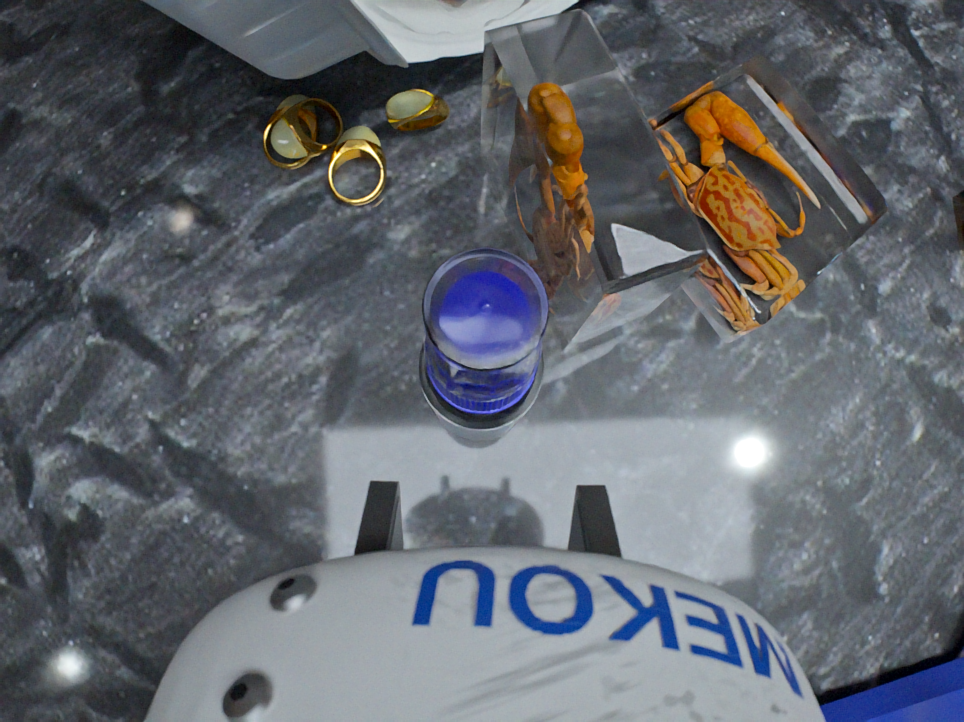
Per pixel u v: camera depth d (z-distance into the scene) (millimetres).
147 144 218
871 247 216
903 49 236
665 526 197
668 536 197
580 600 51
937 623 191
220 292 208
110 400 200
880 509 199
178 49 226
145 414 200
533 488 199
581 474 200
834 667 188
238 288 208
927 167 224
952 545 196
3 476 194
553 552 59
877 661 189
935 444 203
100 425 199
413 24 226
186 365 203
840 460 202
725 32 232
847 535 197
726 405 204
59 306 206
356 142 207
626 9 232
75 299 206
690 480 200
